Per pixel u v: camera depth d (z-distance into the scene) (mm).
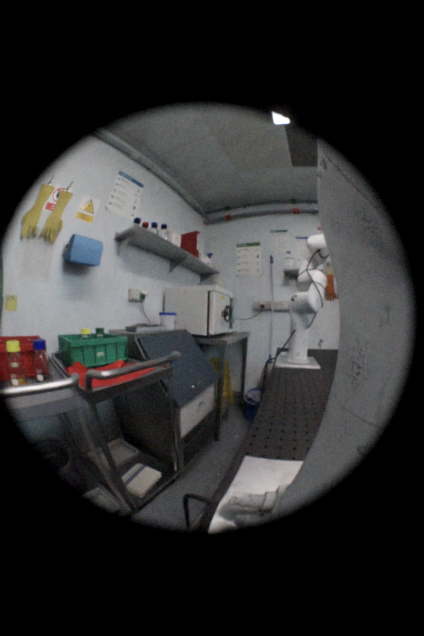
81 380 437
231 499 82
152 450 813
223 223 2038
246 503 74
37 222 445
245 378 1897
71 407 285
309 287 639
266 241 1783
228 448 1079
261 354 1819
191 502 520
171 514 407
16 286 424
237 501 79
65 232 644
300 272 704
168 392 672
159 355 856
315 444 63
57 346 669
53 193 473
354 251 54
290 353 691
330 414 58
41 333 579
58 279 663
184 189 1659
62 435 568
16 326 435
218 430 1182
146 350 809
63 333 708
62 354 604
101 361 638
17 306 439
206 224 2157
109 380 487
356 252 52
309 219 1504
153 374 572
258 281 1842
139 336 863
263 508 64
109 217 904
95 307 906
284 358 729
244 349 1847
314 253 594
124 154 817
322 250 618
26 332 492
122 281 1087
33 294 528
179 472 718
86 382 342
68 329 739
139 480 529
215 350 2084
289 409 313
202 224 2093
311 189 1271
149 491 488
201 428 950
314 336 1538
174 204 1528
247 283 1904
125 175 912
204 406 979
